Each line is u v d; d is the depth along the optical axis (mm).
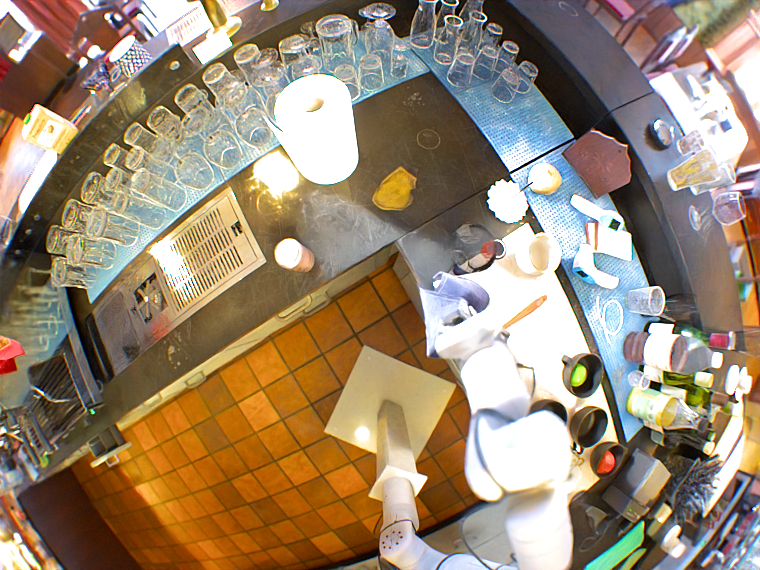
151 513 1509
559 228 664
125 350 660
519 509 235
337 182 677
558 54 547
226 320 664
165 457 1538
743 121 1117
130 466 1529
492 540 1094
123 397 653
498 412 289
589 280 635
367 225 673
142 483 1525
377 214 674
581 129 677
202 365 974
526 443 229
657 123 494
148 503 1515
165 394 1099
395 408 1467
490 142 676
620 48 539
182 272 669
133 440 1540
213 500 1526
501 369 336
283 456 1548
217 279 694
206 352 661
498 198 644
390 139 682
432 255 670
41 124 364
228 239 673
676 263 543
